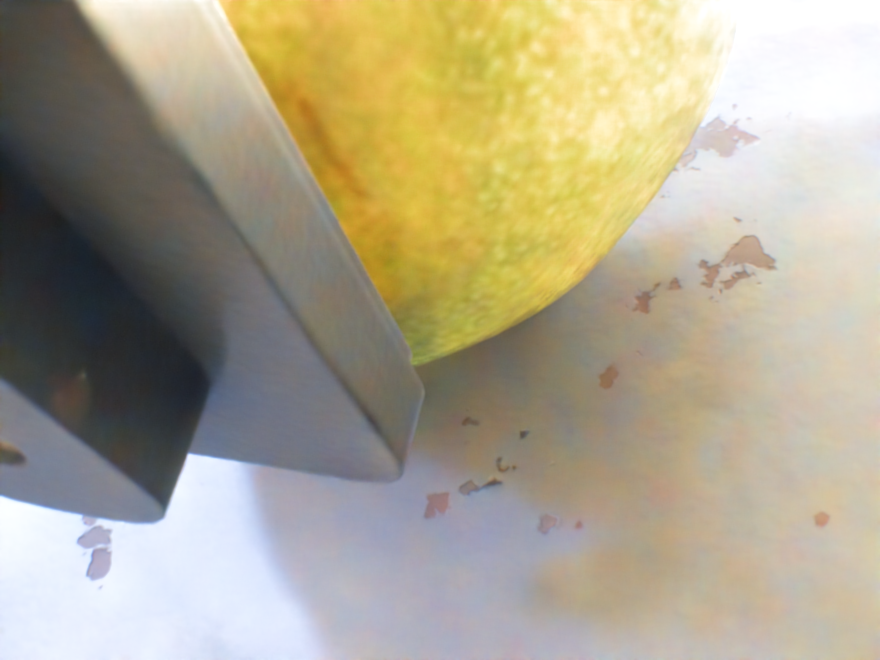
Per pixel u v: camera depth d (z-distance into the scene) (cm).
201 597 9.0
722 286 9.6
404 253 6.6
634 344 9.5
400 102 6.0
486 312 7.3
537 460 9.0
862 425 8.4
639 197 7.9
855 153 10.2
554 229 7.0
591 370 9.4
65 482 5.6
